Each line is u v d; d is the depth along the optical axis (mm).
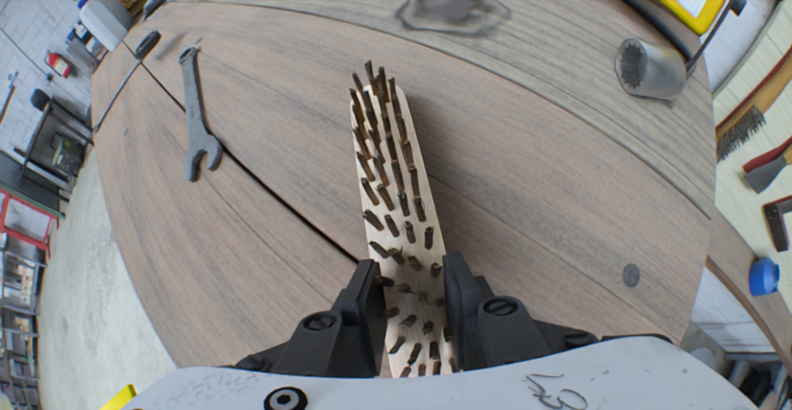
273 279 155
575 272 132
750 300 225
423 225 127
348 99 191
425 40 202
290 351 55
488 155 162
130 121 255
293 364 50
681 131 144
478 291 71
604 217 138
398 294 117
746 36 108
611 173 146
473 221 150
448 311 100
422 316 113
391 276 120
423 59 195
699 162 134
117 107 286
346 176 171
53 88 1265
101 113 304
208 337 147
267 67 222
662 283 117
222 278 160
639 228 131
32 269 1301
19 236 1078
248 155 190
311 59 214
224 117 210
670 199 132
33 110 1070
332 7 241
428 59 194
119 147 242
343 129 183
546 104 168
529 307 130
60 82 1334
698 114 145
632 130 152
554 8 202
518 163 157
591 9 201
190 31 303
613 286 124
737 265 274
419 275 119
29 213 1339
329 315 73
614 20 192
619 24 190
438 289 116
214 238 171
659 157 142
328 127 186
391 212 131
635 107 157
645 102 157
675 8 109
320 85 201
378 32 214
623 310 118
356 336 69
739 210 269
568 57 179
